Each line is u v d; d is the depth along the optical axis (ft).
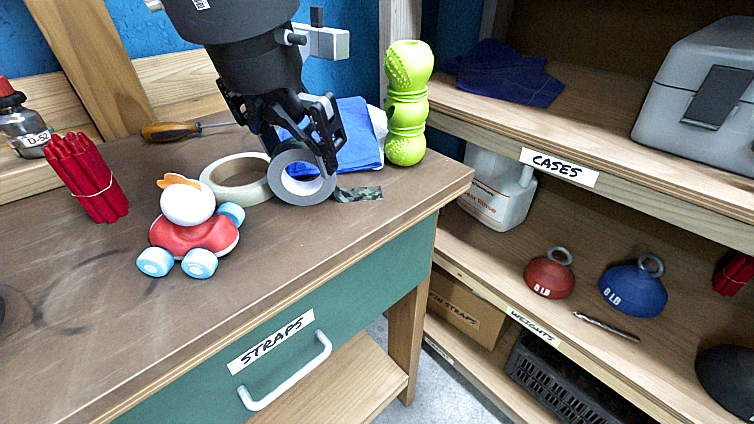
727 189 1.331
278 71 0.905
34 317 0.968
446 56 3.933
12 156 1.475
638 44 2.409
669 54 1.423
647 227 2.883
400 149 1.520
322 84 3.161
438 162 1.647
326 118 0.982
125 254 1.165
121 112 1.848
